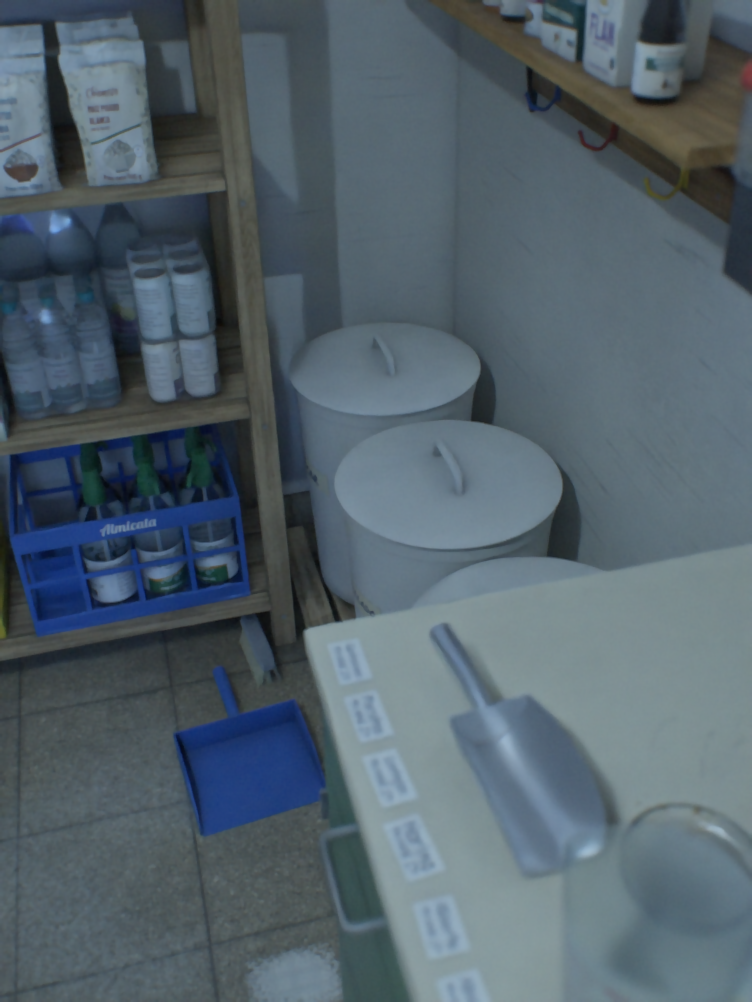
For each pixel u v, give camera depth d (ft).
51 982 5.539
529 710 2.924
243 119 5.485
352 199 7.269
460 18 4.611
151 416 6.394
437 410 6.559
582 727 3.019
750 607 3.410
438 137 7.181
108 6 6.253
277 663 7.398
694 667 3.200
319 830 6.264
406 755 2.953
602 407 5.625
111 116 5.414
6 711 7.096
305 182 7.123
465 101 6.909
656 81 3.278
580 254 5.575
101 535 6.782
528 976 2.422
